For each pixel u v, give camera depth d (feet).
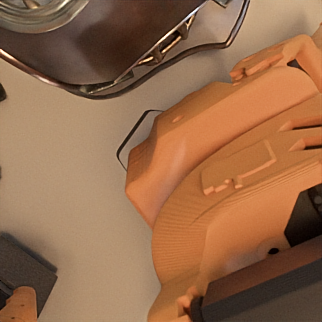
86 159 1.047
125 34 0.567
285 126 0.504
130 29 0.564
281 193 0.427
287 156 0.450
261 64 0.574
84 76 0.625
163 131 0.575
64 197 1.074
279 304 0.335
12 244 1.064
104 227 1.083
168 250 0.464
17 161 1.063
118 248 1.093
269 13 0.938
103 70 0.614
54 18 0.544
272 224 0.432
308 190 0.438
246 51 0.960
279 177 0.430
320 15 0.931
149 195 0.586
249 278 0.371
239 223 0.437
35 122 1.037
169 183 0.579
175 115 0.594
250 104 0.543
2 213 1.098
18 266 1.017
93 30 0.554
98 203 1.070
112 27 0.555
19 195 1.083
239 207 0.435
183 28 0.624
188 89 0.989
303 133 0.471
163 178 0.577
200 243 0.444
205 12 0.817
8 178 1.075
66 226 1.091
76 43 0.565
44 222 1.094
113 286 1.118
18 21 0.557
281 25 0.942
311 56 0.610
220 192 0.459
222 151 0.519
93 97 0.980
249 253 0.443
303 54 0.609
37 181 1.070
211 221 0.442
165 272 0.456
